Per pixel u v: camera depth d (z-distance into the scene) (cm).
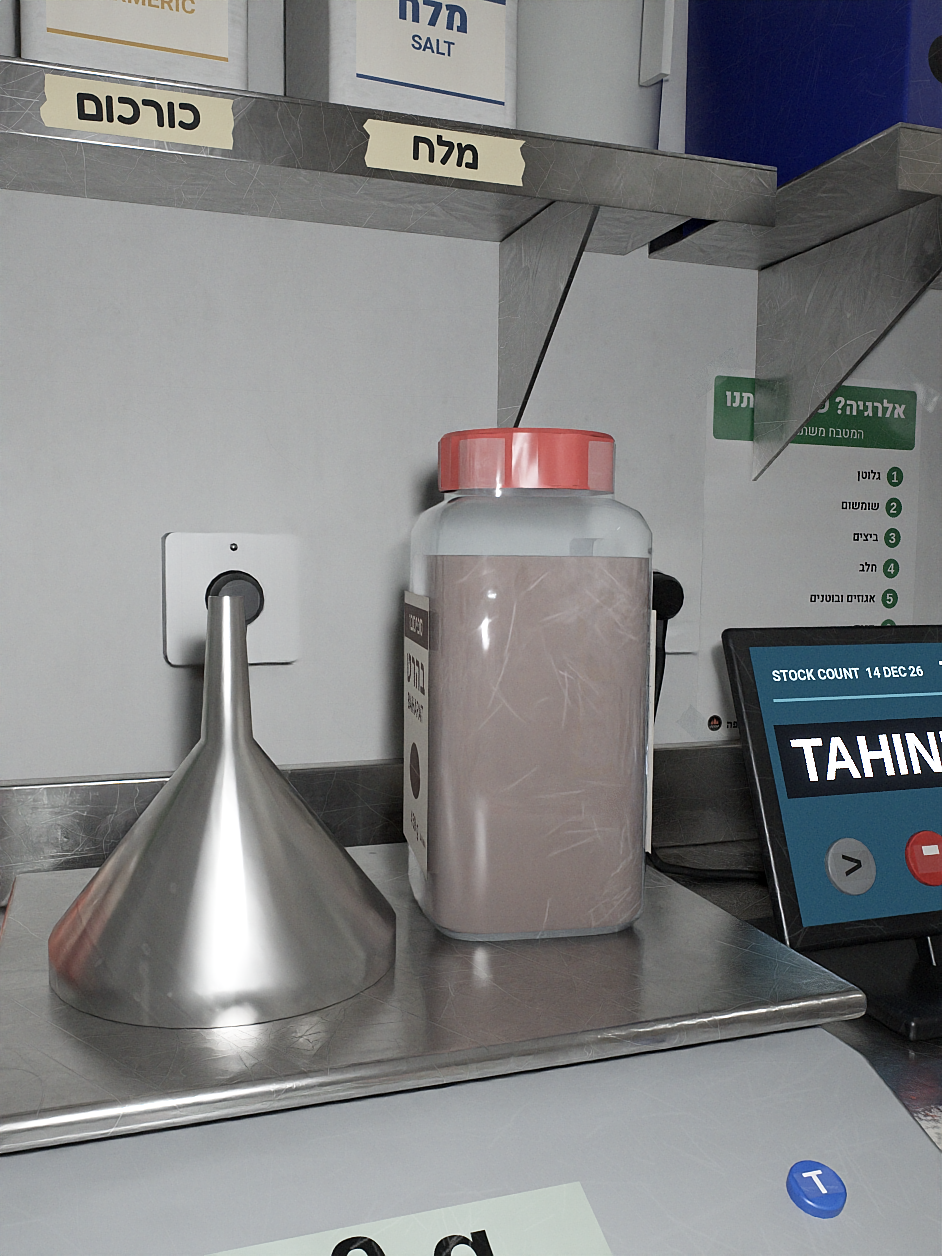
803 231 75.6
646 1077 33.7
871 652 62.2
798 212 71.4
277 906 34.6
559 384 81.7
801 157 68.4
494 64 62.4
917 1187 30.8
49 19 54.3
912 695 62.2
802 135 68.3
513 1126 31.0
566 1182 29.6
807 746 58.9
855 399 90.3
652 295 83.7
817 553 90.2
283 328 74.8
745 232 76.0
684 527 86.1
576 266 67.0
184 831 35.5
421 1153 29.8
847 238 75.9
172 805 36.3
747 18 74.0
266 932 34.0
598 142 60.0
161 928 33.7
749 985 36.4
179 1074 29.9
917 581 93.8
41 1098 28.5
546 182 59.2
